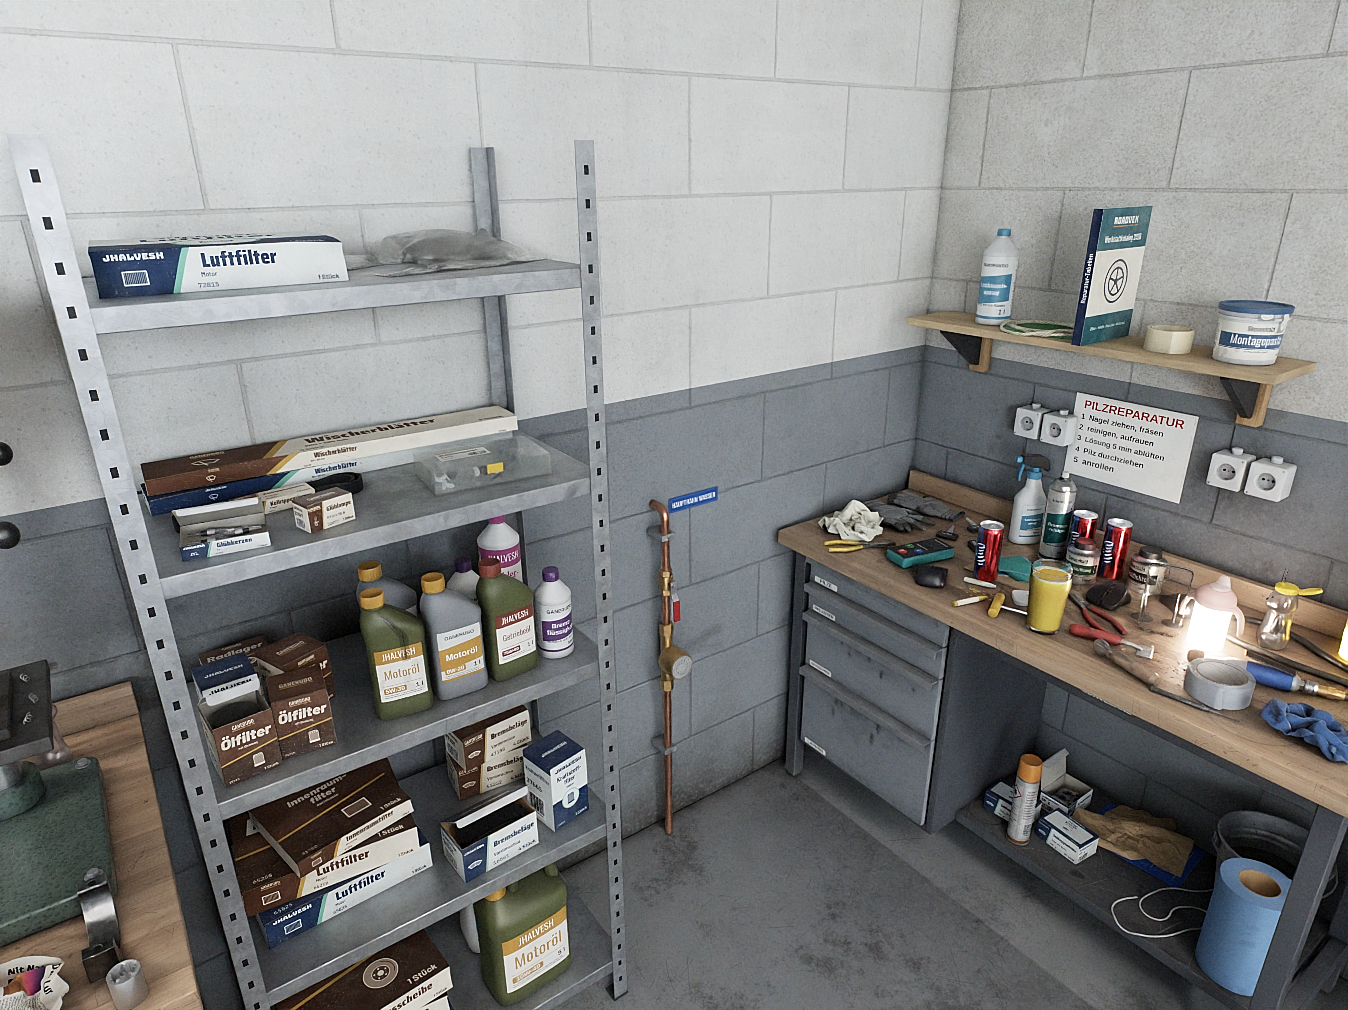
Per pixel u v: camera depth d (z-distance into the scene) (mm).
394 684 1440
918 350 2560
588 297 1379
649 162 1837
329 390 1586
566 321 1833
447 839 1653
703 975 2020
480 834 1649
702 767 2545
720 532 2297
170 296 1087
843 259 2264
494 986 1820
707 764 2555
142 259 1084
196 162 1360
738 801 2575
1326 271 1720
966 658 2077
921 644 2064
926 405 2615
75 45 1232
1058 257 2169
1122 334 2012
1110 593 1946
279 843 1524
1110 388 2134
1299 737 1496
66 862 1145
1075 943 2091
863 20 2065
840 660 2358
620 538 2099
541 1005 1824
